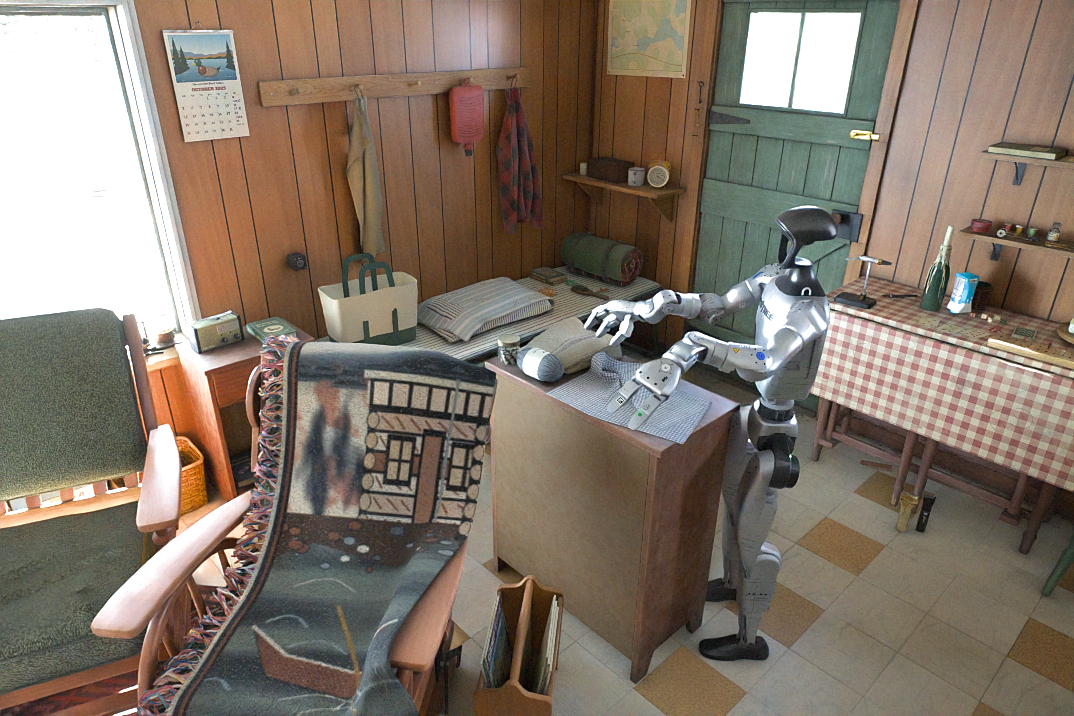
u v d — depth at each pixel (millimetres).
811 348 1725
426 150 3245
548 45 3530
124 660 1718
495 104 3426
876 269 2989
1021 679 2053
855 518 2711
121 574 1766
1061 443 2258
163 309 2724
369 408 1763
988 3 2441
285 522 1749
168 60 2419
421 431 1766
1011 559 2509
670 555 1916
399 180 3199
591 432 1850
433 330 3171
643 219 3833
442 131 3270
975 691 2015
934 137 2683
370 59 2921
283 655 1477
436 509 1756
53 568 1810
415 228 3341
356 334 2870
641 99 3615
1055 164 2309
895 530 2648
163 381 2769
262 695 1381
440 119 3242
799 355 1731
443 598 1487
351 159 2927
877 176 2861
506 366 2079
